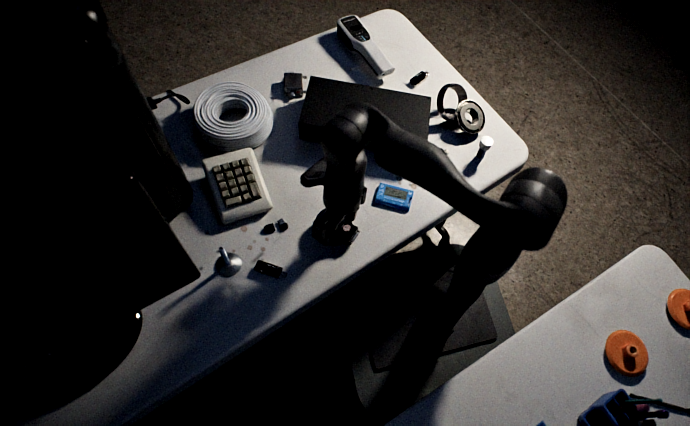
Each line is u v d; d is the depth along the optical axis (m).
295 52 1.280
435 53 1.372
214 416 1.388
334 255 1.031
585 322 1.063
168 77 1.911
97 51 0.607
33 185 0.708
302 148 1.143
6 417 0.791
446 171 0.699
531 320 1.705
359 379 1.225
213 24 2.083
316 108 1.111
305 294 0.980
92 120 0.686
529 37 2.419
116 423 0.819
